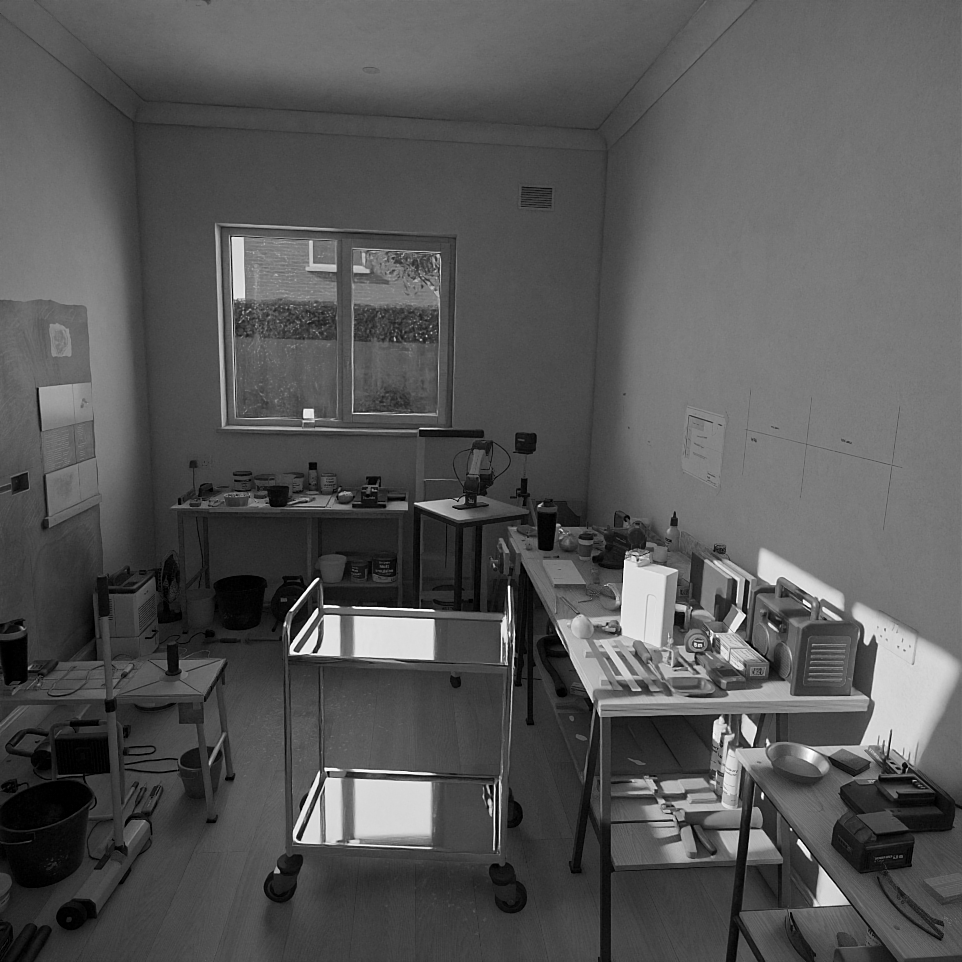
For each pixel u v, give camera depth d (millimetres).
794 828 1469
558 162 4492
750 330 2568
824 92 2122
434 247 4619
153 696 2459
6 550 2946
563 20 2964
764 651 2019
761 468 2474
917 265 1720
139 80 3802
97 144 3739
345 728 3236
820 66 2145
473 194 4477
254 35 3202
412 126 4340
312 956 2024
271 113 4228
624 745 2593
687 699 1812
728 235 2759
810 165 2192
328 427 4771
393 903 2226
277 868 2205
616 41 3147
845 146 2015
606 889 2018
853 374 1964
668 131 3430
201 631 4267
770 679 1940
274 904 2207
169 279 4392
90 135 3657
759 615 2061
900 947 1162
